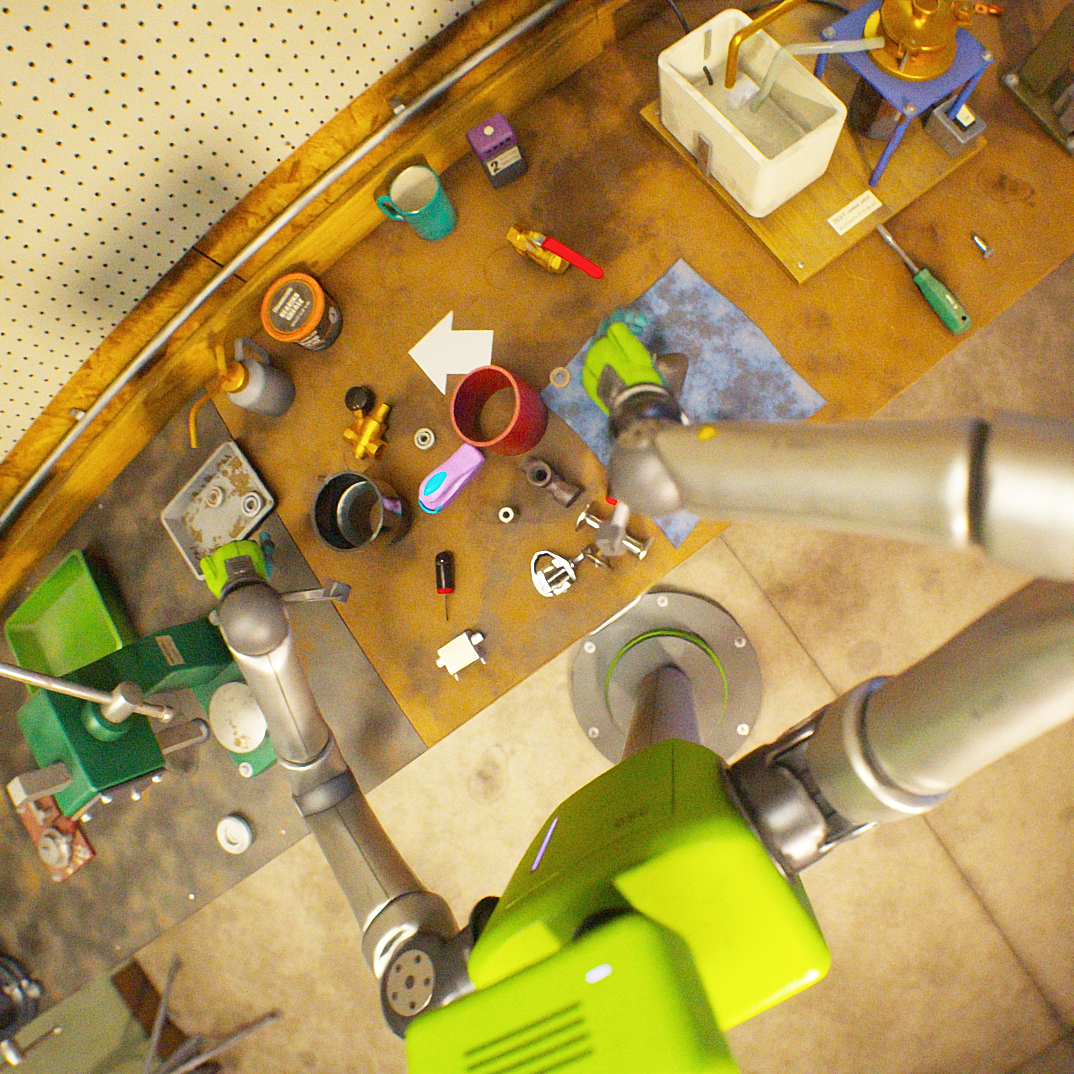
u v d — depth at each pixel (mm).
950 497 286
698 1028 264
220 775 981
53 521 1006
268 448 985
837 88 835
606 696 1684
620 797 598
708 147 795
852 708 446
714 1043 267
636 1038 261
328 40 627
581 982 294
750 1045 1665
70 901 1038
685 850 447
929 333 821
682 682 1474
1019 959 1546
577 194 915
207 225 742
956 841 1597
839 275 845
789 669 1701
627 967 288
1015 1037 1525
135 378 911
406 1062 1844
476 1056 292
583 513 843
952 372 1652
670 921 445
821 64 726
